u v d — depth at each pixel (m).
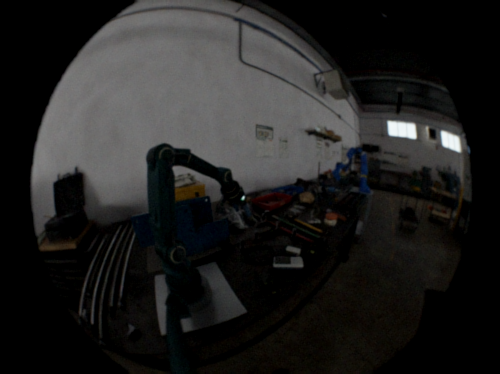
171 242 0.271
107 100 0.548
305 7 0.639
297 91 1.949
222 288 0.386
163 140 1.022
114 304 0.180
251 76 1.392
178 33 0.666
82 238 0.384
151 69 0.720
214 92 1.191
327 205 1.134
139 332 0.136
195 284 0.298
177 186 0.637
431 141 1.921
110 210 0.785
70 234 0.277
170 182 0.261
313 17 0.882
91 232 0.545
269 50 1.438
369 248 1.509
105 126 0.625
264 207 1.119
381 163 4.910
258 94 1.513
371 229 1.984
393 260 1.056
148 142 0.940
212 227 0.622
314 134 2.420
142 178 0.965
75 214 0.372
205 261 0.542
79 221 0.410
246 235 0.755
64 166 0.342
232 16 0.846
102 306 0.125
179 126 1.081
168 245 0.262
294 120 1.996
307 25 1.200
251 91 1.445
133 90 0.697
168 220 0.259
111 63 0.367
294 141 2.067
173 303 0.167
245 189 1.661
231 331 0.236
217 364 0.368
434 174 2.110
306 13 0.816
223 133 1.363
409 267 0.752
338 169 1.836
